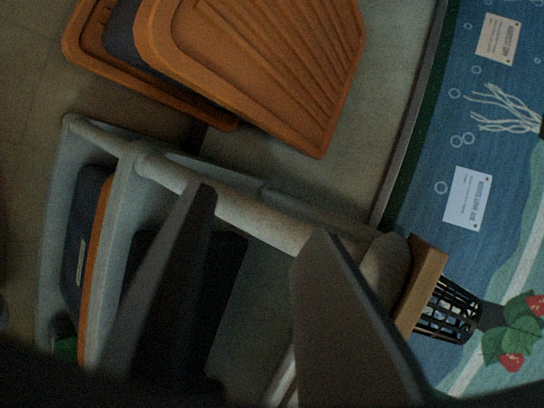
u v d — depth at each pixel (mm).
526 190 507
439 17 616
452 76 607
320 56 503
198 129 1029
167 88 575
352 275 60
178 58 244
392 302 199
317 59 486
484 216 555
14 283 604
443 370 555
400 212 656
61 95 584
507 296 507
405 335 167
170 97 582
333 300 59
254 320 842
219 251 622
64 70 562
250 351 839
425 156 635
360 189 724
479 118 572
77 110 642
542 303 461
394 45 701
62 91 582
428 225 619
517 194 518
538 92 494
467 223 572
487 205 553
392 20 706
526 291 485
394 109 694
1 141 484
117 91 729
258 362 821
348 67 641
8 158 513
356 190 729
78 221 585
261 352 819
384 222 673
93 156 660
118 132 702
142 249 379
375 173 708
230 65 322
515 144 525
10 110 479
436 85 628
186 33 248
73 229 602
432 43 626
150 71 482
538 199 491
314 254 76
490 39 553
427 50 633
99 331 417
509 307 501
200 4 238
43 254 603
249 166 900
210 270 621
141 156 379
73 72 587
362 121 735
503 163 539
